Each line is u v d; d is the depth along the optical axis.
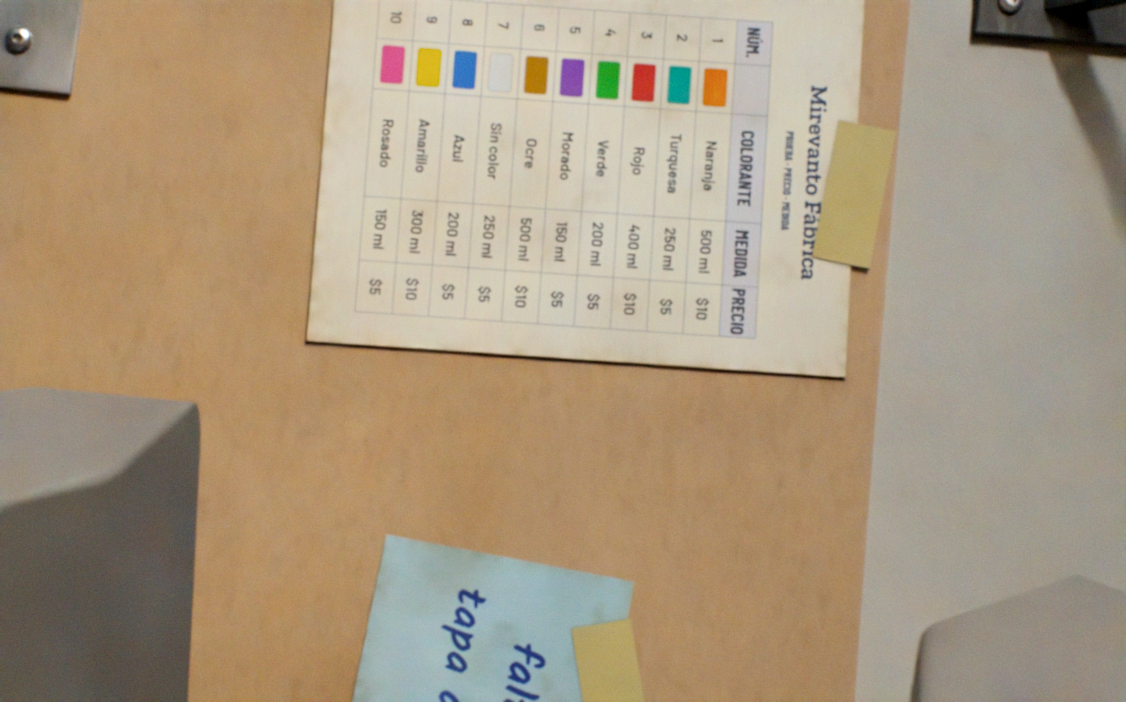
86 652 0.114
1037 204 0.614
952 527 0.600
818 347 0.605
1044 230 0.613
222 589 0.592
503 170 0.610
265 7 0.616
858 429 0.603
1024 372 0.607
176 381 0.599
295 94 0.612
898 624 0.596
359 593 0.592
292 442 0.598
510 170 0.610
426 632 0.590
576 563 0.595
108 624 0.115
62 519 0.108
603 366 0.604
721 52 0.617
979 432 0.604
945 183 0.614
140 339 0.601
